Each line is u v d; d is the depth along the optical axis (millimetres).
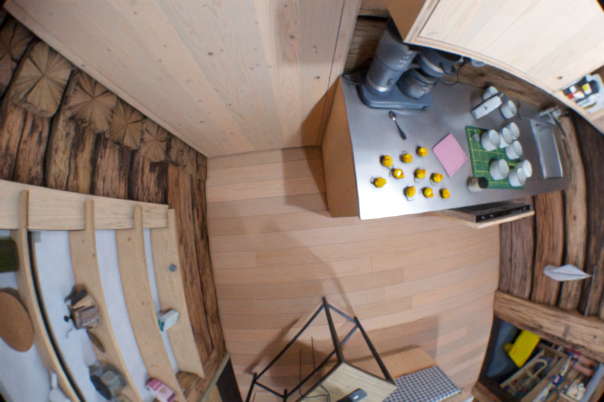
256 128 1267
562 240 833
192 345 1016
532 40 163
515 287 1325
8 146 173
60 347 295
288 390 1529
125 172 786
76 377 294
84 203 509
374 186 757
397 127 776
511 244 1459
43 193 322
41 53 184
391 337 1572
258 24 495
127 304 753
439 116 782
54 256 408
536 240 1139
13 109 161
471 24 204
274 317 1597
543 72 230
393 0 267
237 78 755
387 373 823
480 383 1392
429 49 481
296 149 1706
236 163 1699
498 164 689
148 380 698
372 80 675
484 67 632
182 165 1270
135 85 619
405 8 245
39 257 333
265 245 1645
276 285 1619
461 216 933
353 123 777
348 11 459
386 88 679
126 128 748
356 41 616
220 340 1492
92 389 336
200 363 1012
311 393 716
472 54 280
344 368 727
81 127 494
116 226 677
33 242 303
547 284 921
